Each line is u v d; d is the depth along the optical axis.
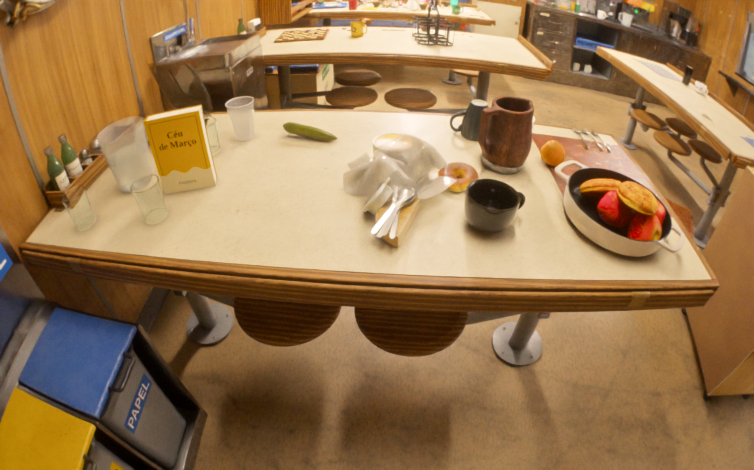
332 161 0.999
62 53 0.792
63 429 0.556
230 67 1.350
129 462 0.863
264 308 1.011
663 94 1.823
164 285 0.724
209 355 1.372
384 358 1.407
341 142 1.079
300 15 2.605
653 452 1.024
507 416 1.215
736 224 1.101
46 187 0.814
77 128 0.943
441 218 0.830
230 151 1.047
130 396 0.798
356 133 1.123
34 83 0.707
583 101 3.608
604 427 1.140
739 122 1.715
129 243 0.748
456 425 1.198
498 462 1.085
